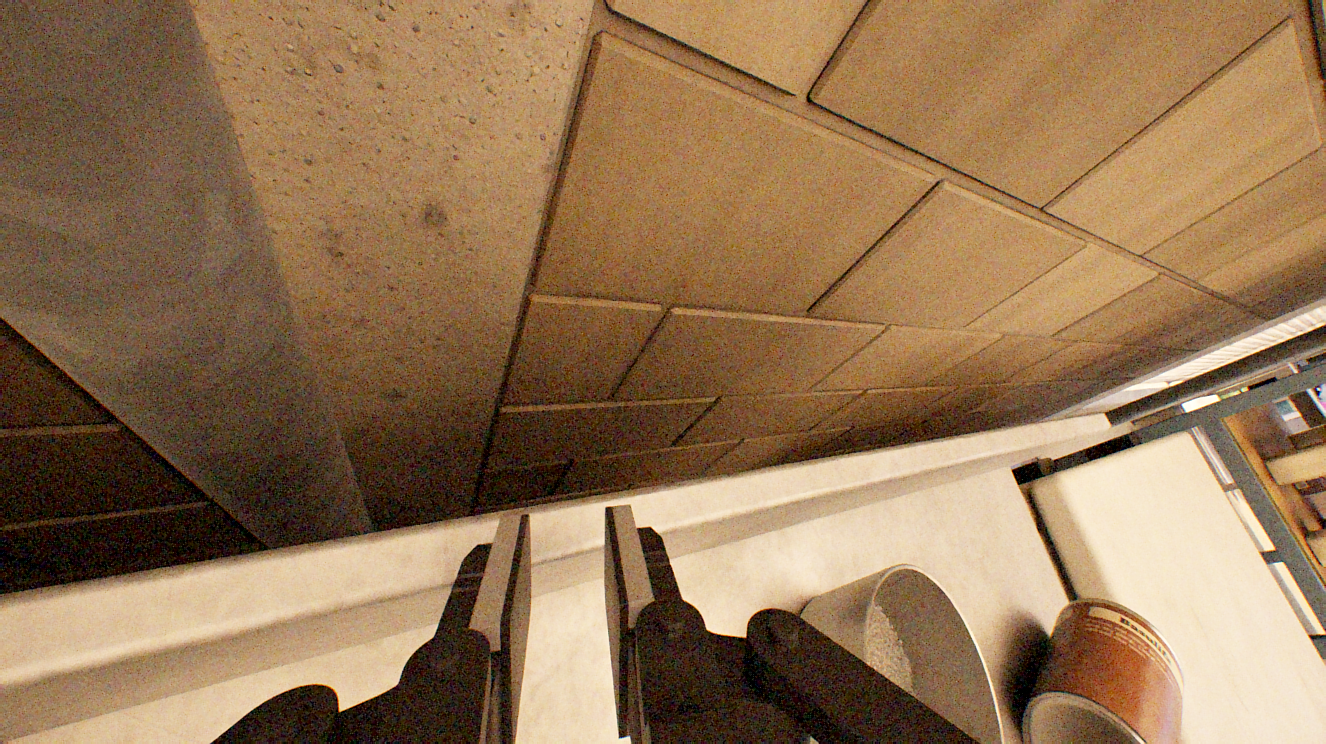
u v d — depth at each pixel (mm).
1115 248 660
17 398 312
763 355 609
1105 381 1757
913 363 839
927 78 301
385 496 650
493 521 121
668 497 150
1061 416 2408
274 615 94
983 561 374
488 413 523
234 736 52
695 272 410
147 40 86
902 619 266
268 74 197
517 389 501
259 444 184
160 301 115
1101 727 279
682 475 1088
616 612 84
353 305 324
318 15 185
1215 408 1048
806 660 66
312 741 52
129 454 402
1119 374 1698
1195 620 637
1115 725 273
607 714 196
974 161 388
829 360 697
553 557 126
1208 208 615
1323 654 921
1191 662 581
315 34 190
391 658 168
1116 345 1238
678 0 218
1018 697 331
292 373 178
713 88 265
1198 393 1753
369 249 288
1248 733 584
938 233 470
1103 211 534
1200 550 755
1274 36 362
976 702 236
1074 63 326
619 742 194
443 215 282
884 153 356
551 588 187
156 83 90
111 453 393
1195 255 769
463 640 65
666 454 882
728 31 237
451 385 450
